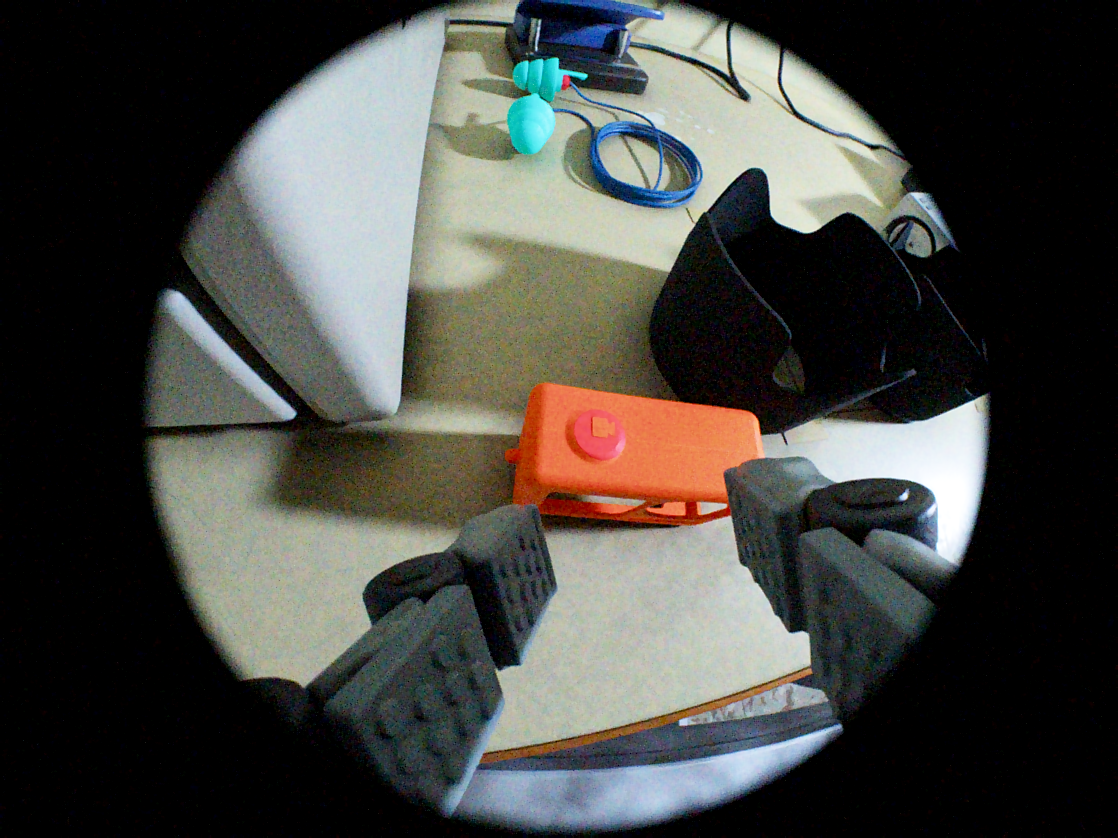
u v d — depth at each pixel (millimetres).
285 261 60
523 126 199
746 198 155
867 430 184
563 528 135
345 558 117
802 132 346
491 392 152
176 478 114
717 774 136
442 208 191
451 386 150
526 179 214
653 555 137
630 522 141
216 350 76
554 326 172
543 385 104
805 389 185
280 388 103
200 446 120
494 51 291
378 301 103
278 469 124
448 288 170
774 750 143
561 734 108
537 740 106
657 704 116
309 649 104
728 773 136
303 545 116
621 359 172
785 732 158
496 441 144
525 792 123
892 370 172
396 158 122
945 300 198
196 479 116
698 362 142
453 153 213
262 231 54
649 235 213
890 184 354
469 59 276
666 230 218
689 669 122
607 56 290
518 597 51
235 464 121
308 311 73
